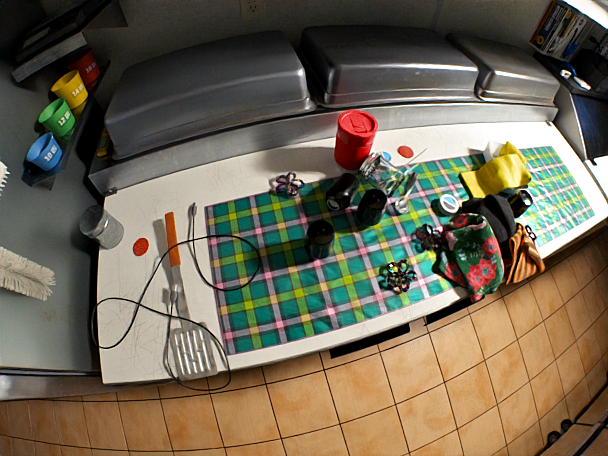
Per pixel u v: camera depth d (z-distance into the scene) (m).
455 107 0.653
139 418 1.041
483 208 0.502
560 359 1.141
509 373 1.148
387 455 1.001
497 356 1.201
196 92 0.473
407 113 0.642
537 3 0.569
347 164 0.578
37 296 0.326
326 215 0.552
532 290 1.371
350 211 0.557
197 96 0.478
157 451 0.969
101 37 0.474
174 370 0.410
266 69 0.497
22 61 0.269
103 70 0.502
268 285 0.487
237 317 0.459
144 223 0.541
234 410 1.110
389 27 0.636
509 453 0.919
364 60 0.523
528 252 0.466
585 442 0.608
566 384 1.057
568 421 0.879
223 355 0.428
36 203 0.362
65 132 0.402
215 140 0.573
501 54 0.643
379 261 0.509
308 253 0.485
